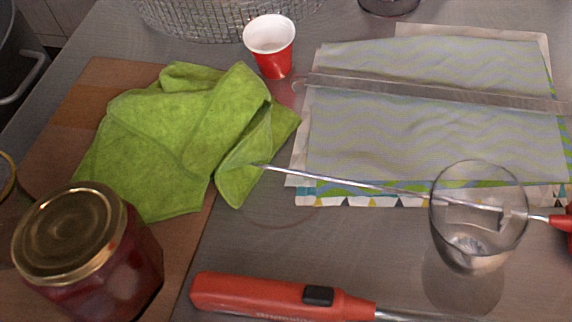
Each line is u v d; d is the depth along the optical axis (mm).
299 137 526
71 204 376
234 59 594
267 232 466
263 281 411
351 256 454
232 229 467
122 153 492
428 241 464
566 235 470
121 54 596
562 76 589
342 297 405
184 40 611
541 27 638
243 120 500
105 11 639
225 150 489
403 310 405
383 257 454
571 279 445
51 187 484
